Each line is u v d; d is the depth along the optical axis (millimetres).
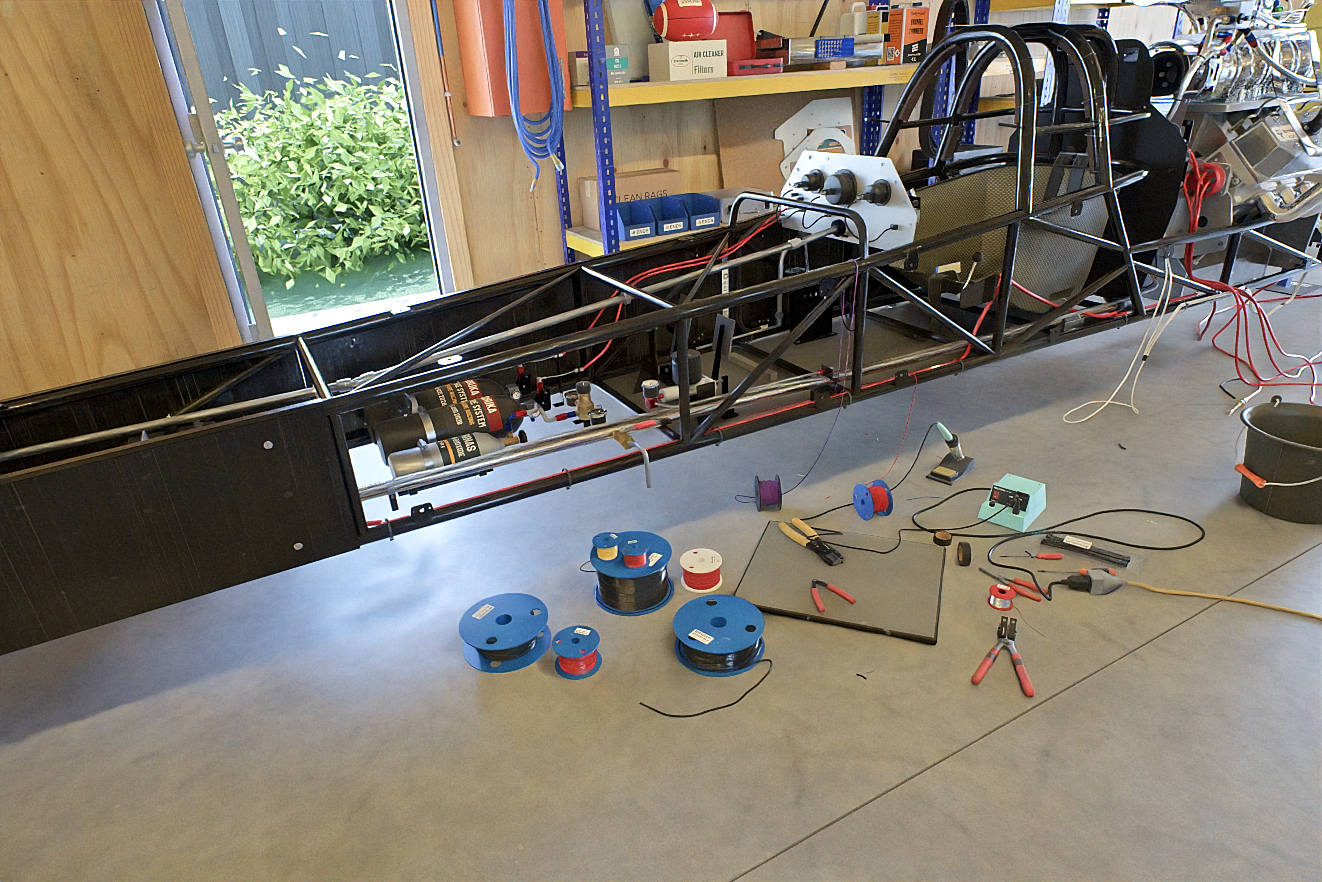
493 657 1726
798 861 1268
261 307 2488
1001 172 2748
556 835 1335
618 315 2098
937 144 3964
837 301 2709
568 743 1516
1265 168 2578
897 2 4191
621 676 1675
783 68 4007
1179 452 2444
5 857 1353
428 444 1765
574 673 1682
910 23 3660
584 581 1993
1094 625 1742
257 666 1766
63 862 1338
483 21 2951
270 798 1436
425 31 3154
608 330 1662
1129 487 2269
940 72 3809
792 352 2468
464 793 1423
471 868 1287
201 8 5964
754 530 2167
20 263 2820
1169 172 2377
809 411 2005
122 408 1749
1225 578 1868
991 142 4886
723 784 1411
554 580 2004
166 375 1739
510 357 1584
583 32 3469
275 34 6244
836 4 4020
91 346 3013
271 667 1760
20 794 1474
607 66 3077
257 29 6186
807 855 1277
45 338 2935
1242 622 1725
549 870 1277
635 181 3584
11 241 2786
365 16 6492
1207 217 2709
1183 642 1678
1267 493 2077
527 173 3574
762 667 1677
